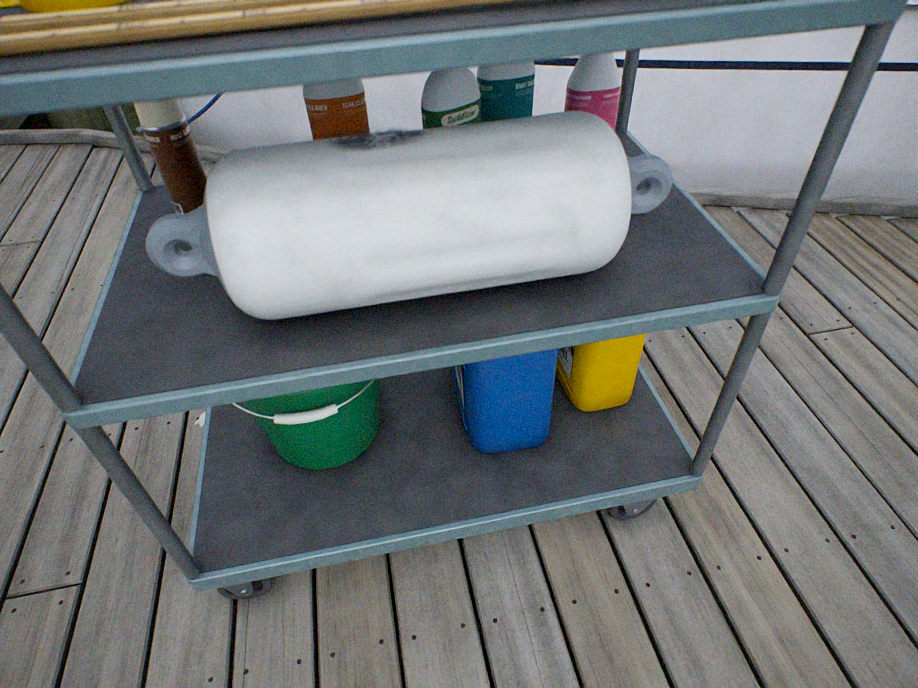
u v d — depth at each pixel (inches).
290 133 104.06
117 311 32.17
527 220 27.46
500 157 27.18
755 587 43.76
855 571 44.43
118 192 89.27
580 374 45.05
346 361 28.94
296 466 44.57
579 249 28.95
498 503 41.81
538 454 44.70
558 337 30.11
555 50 20.55
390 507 41.84
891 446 52.35
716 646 40.92
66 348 64.75
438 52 19.83
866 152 88.41
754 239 75.52
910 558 44.98
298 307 28.35
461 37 19.69
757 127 87.48
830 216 78.79
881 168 90.09
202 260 29.03
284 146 27.57
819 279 69.38
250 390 28.29
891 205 77.02
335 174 26.27
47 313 69.12
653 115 88.06
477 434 43.51
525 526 47.87
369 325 30.73
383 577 45.20
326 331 30.50
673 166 93.80
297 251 26.12
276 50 19.07
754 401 56.44
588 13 20.65
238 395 28.35
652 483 42.69
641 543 46.49
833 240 74.87
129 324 31.36
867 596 43.08
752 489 49.68
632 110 87.96
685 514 48.18
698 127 88.52
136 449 54.62
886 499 48.79
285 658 41.22
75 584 45.77
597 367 43.82
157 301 32.68
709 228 36.18
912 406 55.47
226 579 39.07
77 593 45.09
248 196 25.64
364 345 29.66
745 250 73.88
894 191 93.30
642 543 46.49
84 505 50.50
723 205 81.02
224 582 39.27
